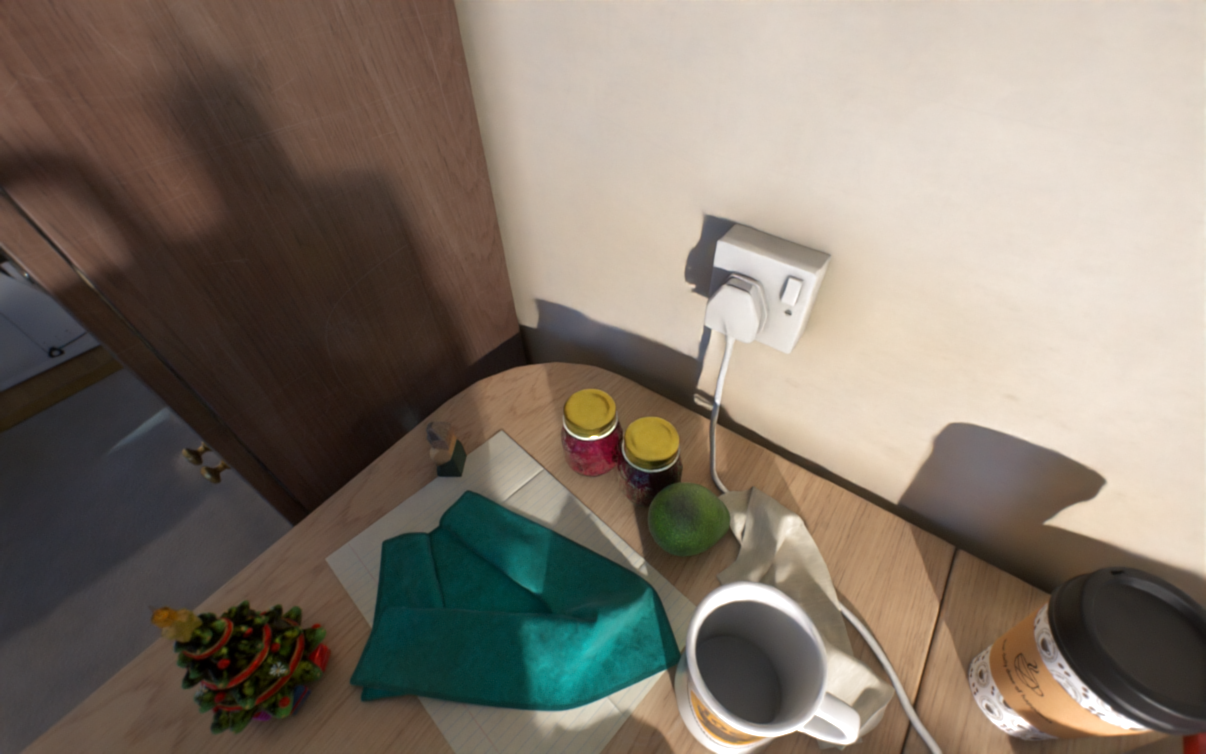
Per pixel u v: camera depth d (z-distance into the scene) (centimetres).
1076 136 28.0
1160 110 25.6
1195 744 31.0
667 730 39.3
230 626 34.5
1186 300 29.5
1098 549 42.7
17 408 156.8
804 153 36.9
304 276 44.0
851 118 33.8
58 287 31.7
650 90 40.9
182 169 34.0
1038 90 27.7
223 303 39.6
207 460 144.2
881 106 32.4
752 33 34.1
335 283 46.6
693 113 39.9
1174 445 34.6
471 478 54.4
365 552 48.9
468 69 50.7
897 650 43.1
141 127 31.5
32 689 106.1
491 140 55.1
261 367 44.3
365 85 41.4
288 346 45.5
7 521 131.5
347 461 56.9
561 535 49.8
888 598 46.0
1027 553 47.3
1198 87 24.4
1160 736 39.1
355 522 51.1
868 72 31.7
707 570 47.8
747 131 38.3
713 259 47.5
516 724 39.6
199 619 32.8
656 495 46.0
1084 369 34.9
